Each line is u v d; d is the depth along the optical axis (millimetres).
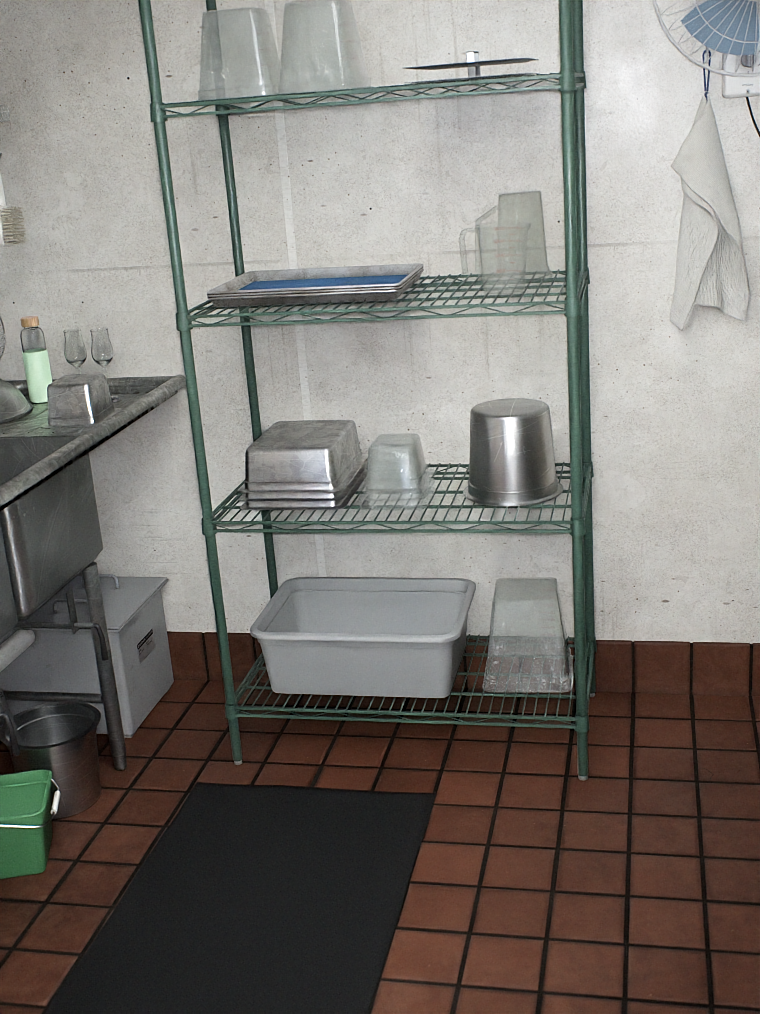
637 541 3218
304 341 3225
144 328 3306
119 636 3216
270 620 3185
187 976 2371
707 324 3003
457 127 2972
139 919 2551
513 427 2823
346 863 2685
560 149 2940
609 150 2918
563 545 3263
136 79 3093
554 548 3271
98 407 3018
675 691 3322
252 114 3062
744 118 2835
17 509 2569
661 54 2827
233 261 3195
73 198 3228
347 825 2826
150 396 3086
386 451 3279
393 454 3278
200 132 3103
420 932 2455
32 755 2878
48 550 2696
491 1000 2257
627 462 3155
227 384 3310
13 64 3144
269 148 3081
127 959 2432
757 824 2721
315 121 3036
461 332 3133
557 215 2991
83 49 3095
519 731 3192
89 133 3163
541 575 3304
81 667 3258
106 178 3192
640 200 2941
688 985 2256
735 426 3069
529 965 2339
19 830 2684
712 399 3059
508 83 2916
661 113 2868
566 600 3313
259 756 3167
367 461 3299
